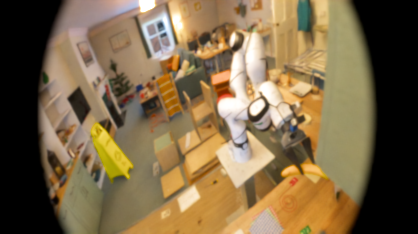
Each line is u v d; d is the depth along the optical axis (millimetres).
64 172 1849
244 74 961
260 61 755
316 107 1237
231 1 5826
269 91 685
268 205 820
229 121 1013
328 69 257
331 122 283
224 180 2148
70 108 2571
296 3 3367
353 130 241
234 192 1972
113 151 2618
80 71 3491
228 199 1929
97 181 2808
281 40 3540
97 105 3902
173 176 2428
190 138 2838
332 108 272
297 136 606
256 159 1096
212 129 2831
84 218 1825
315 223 672
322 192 761
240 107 923
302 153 1154
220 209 1866
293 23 3513
